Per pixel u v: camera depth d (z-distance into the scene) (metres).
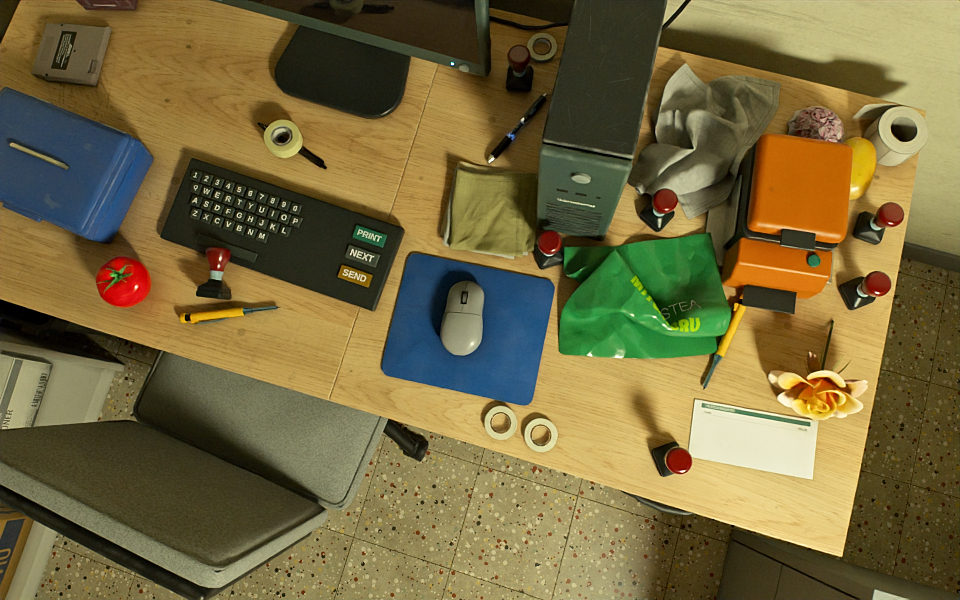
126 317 1.069
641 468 0.978
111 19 1.173
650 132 1.073
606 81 0.781
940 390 1.680
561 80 0.785
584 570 1.654
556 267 1.041
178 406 1.322
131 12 1.173
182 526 0.902
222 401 1.312
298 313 1.053
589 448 0.987
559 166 0.795
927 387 1.683
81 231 1.018
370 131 1.103
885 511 1.635
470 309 0.997
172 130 1.125
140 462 1.078
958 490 1.633
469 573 1.669
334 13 0.964
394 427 1.659
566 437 0.992
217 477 1.143
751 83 1.075
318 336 1.044
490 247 1.035
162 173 1.112
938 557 1.608
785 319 1.005
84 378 1.732
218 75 1.139
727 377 0.994
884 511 1.635
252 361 1.043
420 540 1.691
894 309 1.724
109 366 1.756
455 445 1.729
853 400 0.911
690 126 1.030
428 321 1.034
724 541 1.647
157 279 1.078
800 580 1.201
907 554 1.614
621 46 0.788
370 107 1.093
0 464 0.880
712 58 1.201
